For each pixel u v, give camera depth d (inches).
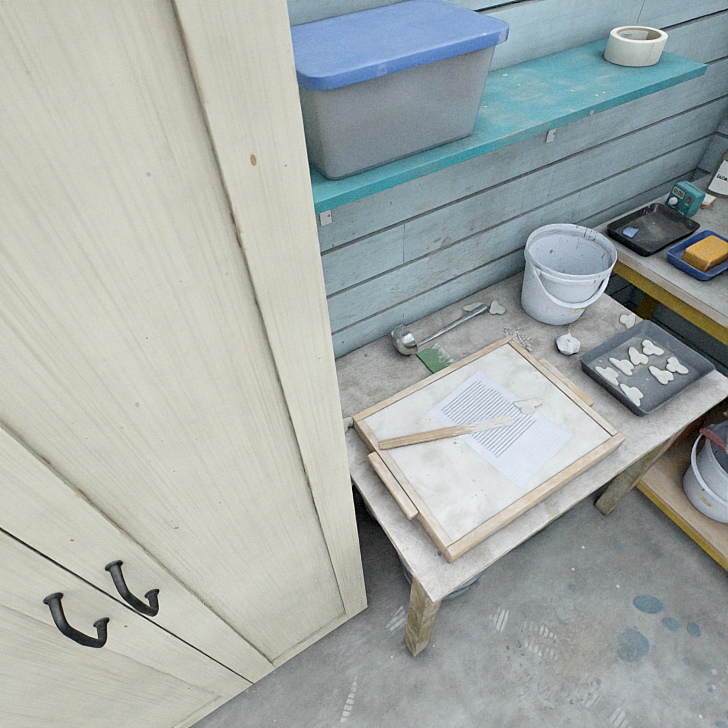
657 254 50.74
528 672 55.36
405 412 42.13
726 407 71.76
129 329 16.04
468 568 34.95
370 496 38.87
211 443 22.25
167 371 18.08
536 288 48.14
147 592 27.42
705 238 49.45
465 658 56.50
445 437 40.06
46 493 18.44
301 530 33.85
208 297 16.88
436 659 56.54
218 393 20.32
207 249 15.64
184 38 11.41
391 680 55.36
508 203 47.23
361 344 49.56
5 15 9.78
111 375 16.86
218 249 15.85
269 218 15.74
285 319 19.12
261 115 13.46
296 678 55.85
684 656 55.79
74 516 20.11
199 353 18.33
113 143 12.27
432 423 41.28
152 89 11.95
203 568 29.82
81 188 12.55
